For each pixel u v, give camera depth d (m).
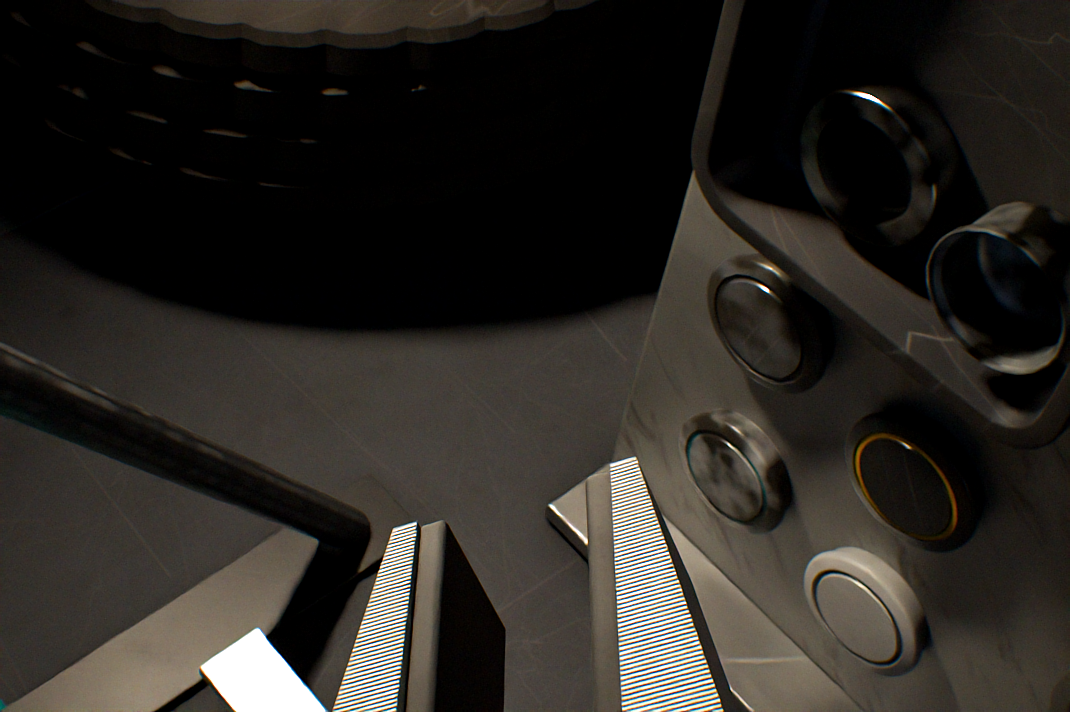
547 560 0.815
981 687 0.686
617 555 0.099
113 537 0.796
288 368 0.870
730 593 0.797
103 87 0.758
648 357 0.761
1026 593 0.633
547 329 0.906
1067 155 0.509
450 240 0.938
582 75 0.809
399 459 0.842
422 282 0.917
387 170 0.791
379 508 0.816
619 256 0.945
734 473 0.726
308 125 0.766
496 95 0.774
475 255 0.933
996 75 0.515
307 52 0.724
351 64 0.731
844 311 0.579
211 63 0.729
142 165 0.793
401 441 0.849
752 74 0.573
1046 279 0.538
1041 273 0.538
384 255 0.926
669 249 0.953
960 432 0.617
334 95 0.745
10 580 0.776
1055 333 0.541
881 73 0.552
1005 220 0.517
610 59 0.806
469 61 0.749
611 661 0.093
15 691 0.742
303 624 0.779
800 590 0.758
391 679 0.098
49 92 0.784
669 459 0.791
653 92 0.875
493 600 0.798
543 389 0.880
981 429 0.554
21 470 0.813
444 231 0.942
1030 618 0.639
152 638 0.759
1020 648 0.653
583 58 0.789
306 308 0.896
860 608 0.702
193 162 0.790
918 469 0.625
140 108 0.767
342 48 0.724
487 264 0.930
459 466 0.844
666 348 0.745
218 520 0.808
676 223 0.966
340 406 0.858
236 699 0.612
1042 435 0.532
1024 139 0.519
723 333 0.683
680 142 1.008
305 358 0.875
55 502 0.804
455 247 0.935
